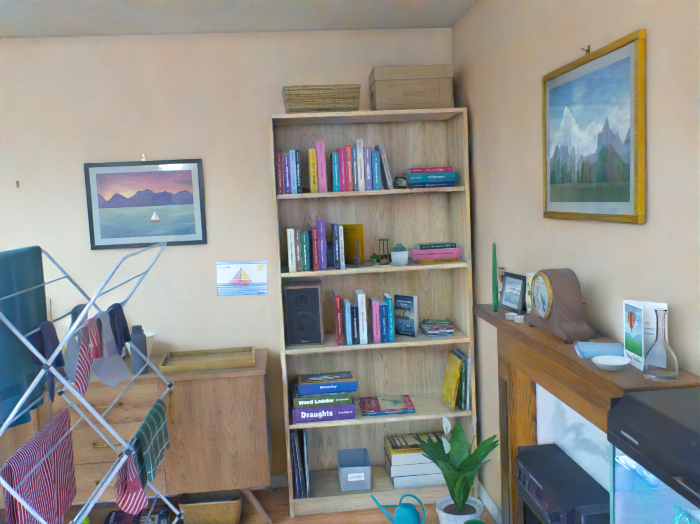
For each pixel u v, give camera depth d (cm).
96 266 336.3
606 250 188.4
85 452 298.7
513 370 241.7
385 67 308.6
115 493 301.5
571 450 214.6
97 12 287.3
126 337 198.8
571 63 199.6
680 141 150.5
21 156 328.4
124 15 293.6
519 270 260.5
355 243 331.7
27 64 324.8
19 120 326.8
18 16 287.8
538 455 218.7
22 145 328.0
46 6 275.6
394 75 309.2
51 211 332.0
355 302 330.8
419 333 336.8
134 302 339.6
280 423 352.1
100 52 327.4
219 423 303.0
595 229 194.4
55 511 185.6
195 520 312.1
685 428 99.4
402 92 310.5
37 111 327.2
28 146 328.3
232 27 322.0
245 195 339.9
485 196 299.4
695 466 92.4
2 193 329.1
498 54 271.2
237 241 341.6
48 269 334.4
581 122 196.1
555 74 211.6
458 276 335.5
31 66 325.1
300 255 311.9
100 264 336.4
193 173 335.3
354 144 319.1
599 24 185.2
